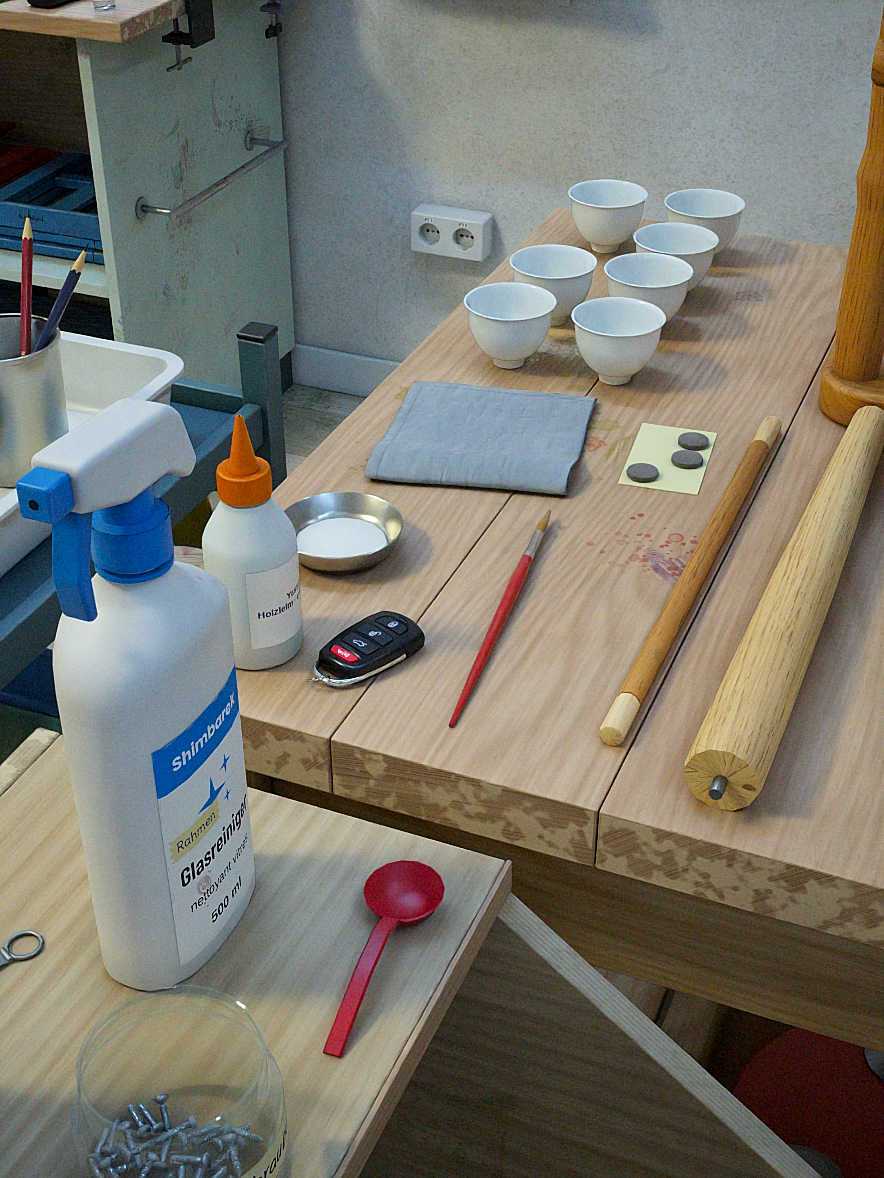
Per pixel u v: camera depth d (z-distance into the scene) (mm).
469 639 915
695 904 861
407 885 743
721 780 778
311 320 2894
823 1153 1280
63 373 1140
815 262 1384
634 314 1195
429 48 2531
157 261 2412
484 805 822
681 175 2479
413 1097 864
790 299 1318
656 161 2483
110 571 606
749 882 778
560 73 2469
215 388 1156
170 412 600
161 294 2443
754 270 1369
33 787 808
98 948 716
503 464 1057
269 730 855
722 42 2348
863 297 1087
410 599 949
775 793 804
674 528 1016
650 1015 1477
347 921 730
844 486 997
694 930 872
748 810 793
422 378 1196
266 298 2770
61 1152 626
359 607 943
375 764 837
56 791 806
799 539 945
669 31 2369
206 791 665
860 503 998
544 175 2568
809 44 2301
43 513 548
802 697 869
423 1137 880
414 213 2642
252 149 2610
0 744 1290
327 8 2563
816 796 802
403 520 1025
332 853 768
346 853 768
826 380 1133
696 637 917
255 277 2716
